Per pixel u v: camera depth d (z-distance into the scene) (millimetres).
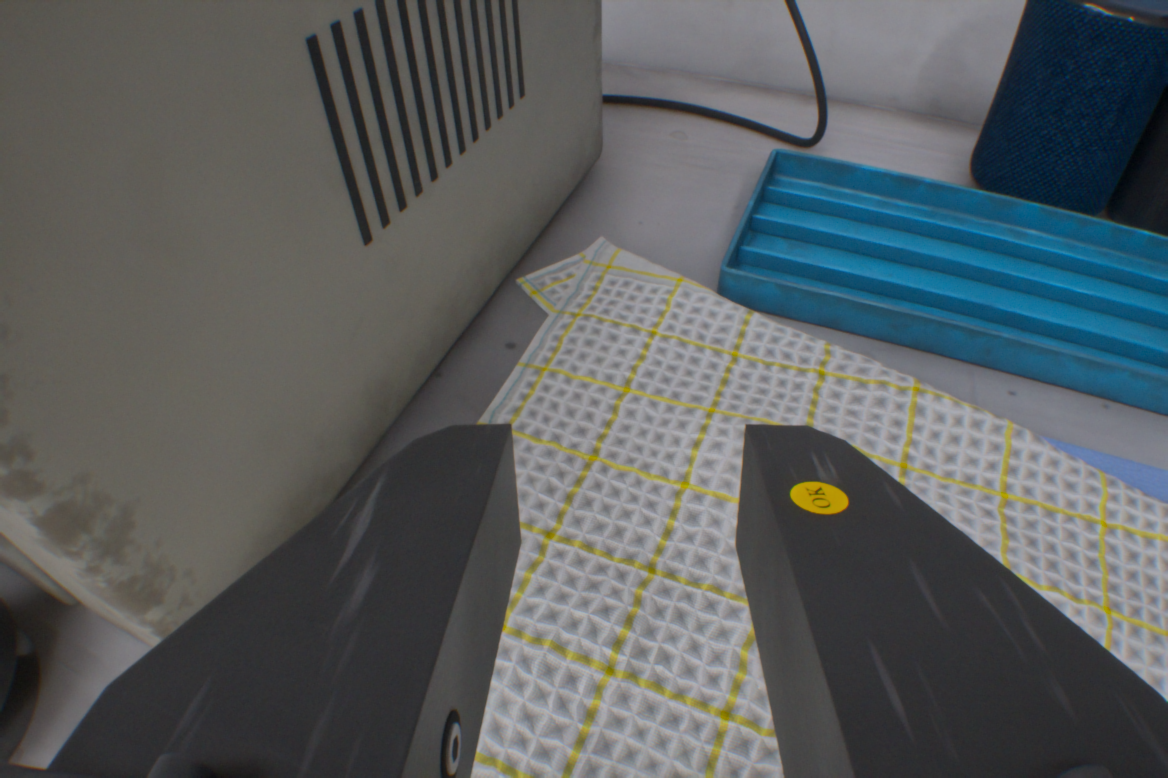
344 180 214
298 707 64
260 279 192
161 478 176
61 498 148
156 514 177
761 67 518
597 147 418
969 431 271
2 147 116
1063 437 289
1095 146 349
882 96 500
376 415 269
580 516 256
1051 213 374
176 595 191
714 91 516
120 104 137
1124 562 236
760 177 390
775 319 341
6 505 141
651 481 266
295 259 203
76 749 58
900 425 275
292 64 179
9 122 115
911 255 359
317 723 62
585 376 303
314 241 209
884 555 83
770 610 93
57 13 117
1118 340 313
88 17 123
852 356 302
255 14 162
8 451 133
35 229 127
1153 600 227
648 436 280
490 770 197
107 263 145
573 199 415
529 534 251
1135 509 246
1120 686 63
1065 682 64
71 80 125
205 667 68
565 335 321
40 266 130
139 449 167
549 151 354
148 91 142
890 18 459
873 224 390
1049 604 74
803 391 291
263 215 186
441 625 74
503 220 326
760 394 291
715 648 220
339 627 74
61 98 124
